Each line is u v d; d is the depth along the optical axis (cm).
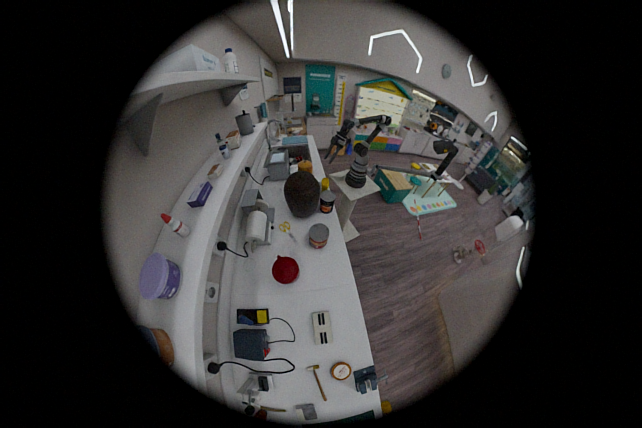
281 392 18.6
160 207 19.5
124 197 9.4
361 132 279.9
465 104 180.2
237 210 62.8
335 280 50.1
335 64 173.9
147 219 15.3
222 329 29.0
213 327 26.4
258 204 60.0
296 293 46.1
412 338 77.2
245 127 50.7
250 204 53.6
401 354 68.0
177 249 17.1
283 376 23.6
